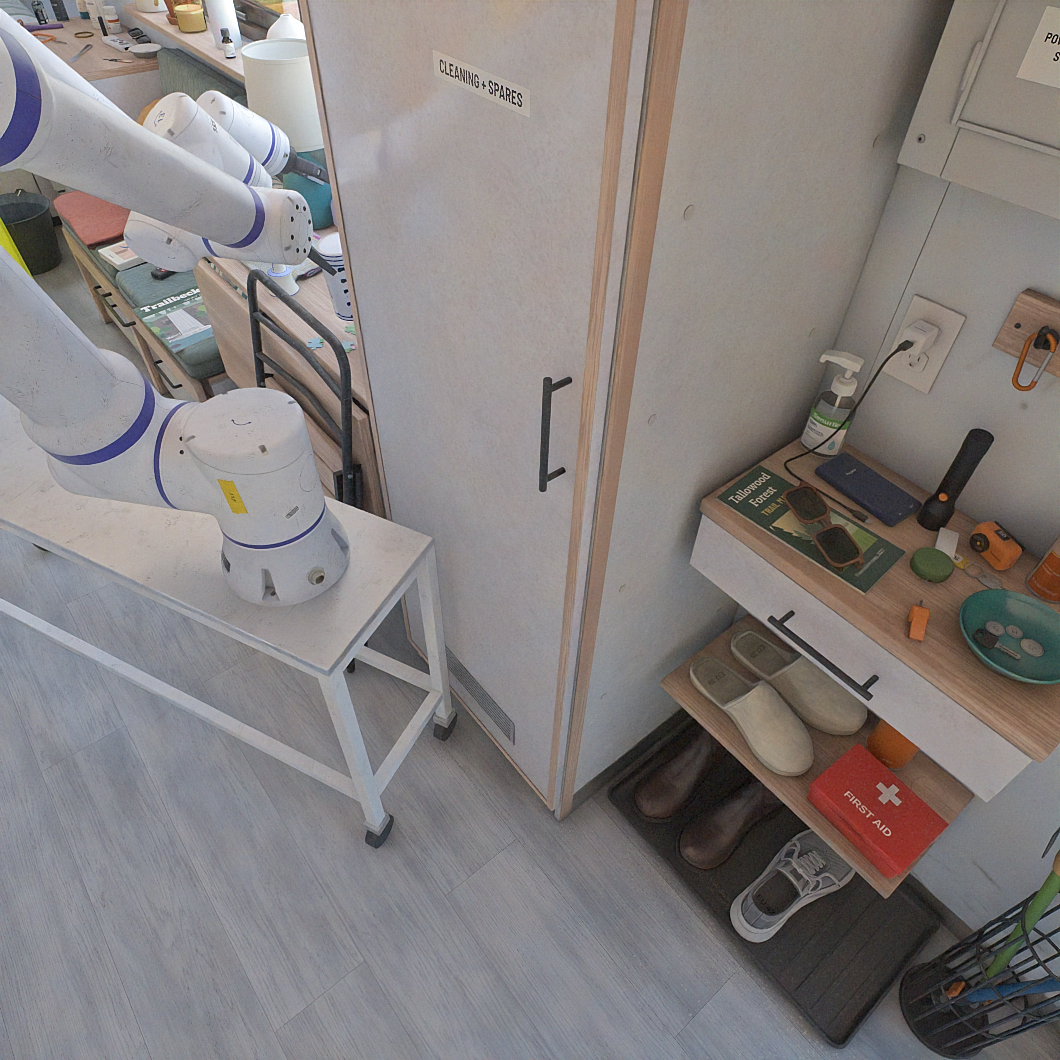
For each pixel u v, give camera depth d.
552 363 0.803
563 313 0.749
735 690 1.357
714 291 0.792
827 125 0.747
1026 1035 1.340
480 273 0.834
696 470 1.017
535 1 0.594
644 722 1.564
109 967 1.386
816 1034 1.335
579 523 0.907
